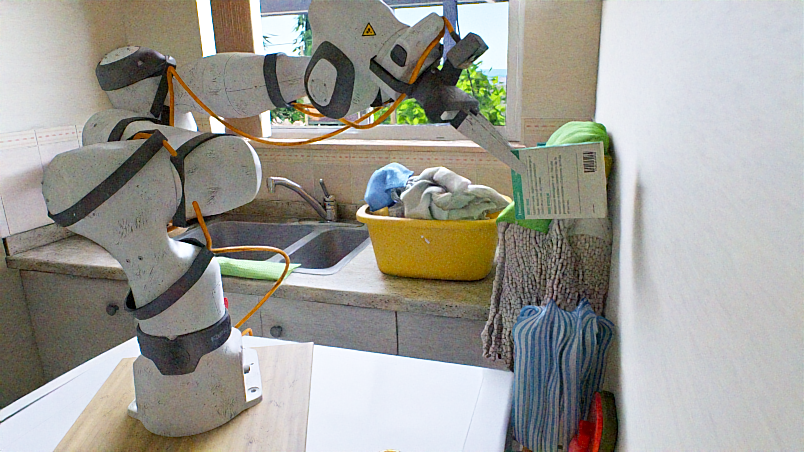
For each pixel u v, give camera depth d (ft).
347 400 2.585
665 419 1.162
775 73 0.651
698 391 0.911
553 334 2.189
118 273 4.986
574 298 2.706
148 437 2.307
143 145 2.028
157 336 2.233
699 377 0.910
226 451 2.209
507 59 5.783
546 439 2.228
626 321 1.911
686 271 1.049
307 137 6.677
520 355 2.269
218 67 2.811
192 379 2.296
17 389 5.597
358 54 2.274
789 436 0.554
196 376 2.302
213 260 2.355
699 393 0.904
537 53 5.346
